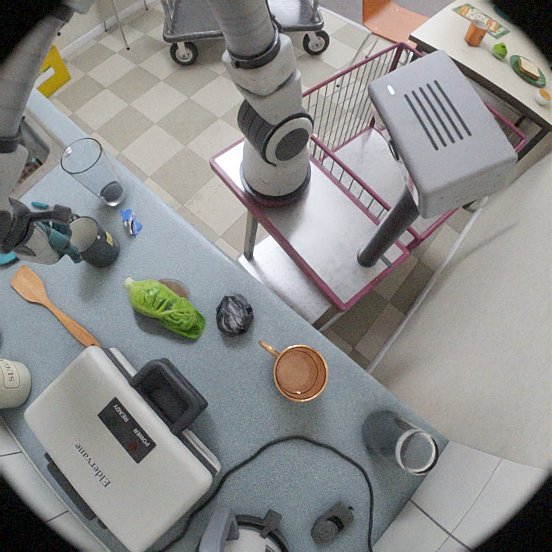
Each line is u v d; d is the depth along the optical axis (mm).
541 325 520
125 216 629
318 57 2115
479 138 247
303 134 547
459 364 714
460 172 250
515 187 1287
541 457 319
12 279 613
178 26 1820
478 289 930
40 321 593
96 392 447
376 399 549
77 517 470
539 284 618
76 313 599
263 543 425
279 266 1424
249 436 529
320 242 692
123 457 417
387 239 535
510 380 499
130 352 575
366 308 1514
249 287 619
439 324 1032
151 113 1933
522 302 639
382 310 1512
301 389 550
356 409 544
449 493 417
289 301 1370
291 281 1401
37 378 555
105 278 624
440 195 264
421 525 410
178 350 578
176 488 405
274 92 445
